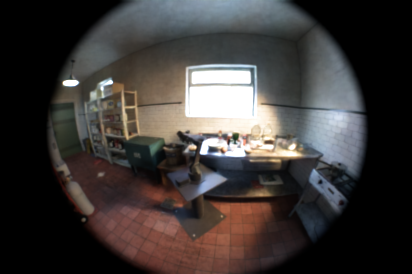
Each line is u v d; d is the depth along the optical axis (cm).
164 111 186.6
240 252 57.9
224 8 76.7
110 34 85.0
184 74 164.4
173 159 157.9
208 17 95.9
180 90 172.5
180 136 93.8
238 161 186.7
